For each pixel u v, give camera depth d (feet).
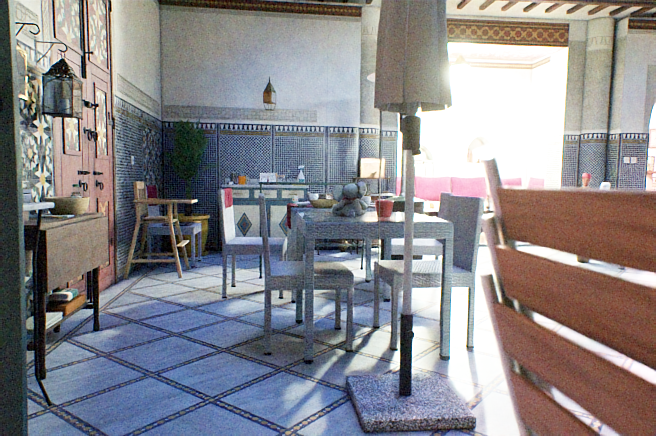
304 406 7.014
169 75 21.319
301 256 10.915
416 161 31.859
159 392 7.433
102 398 7.232
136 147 17.225
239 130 21.844
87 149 12.603
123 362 8.629
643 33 23.890
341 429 6.386
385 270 9.776
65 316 9.243
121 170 15.445
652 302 1.264
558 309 1.723
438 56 6.428
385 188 24.092
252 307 12.368
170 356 8.924
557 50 25.248
